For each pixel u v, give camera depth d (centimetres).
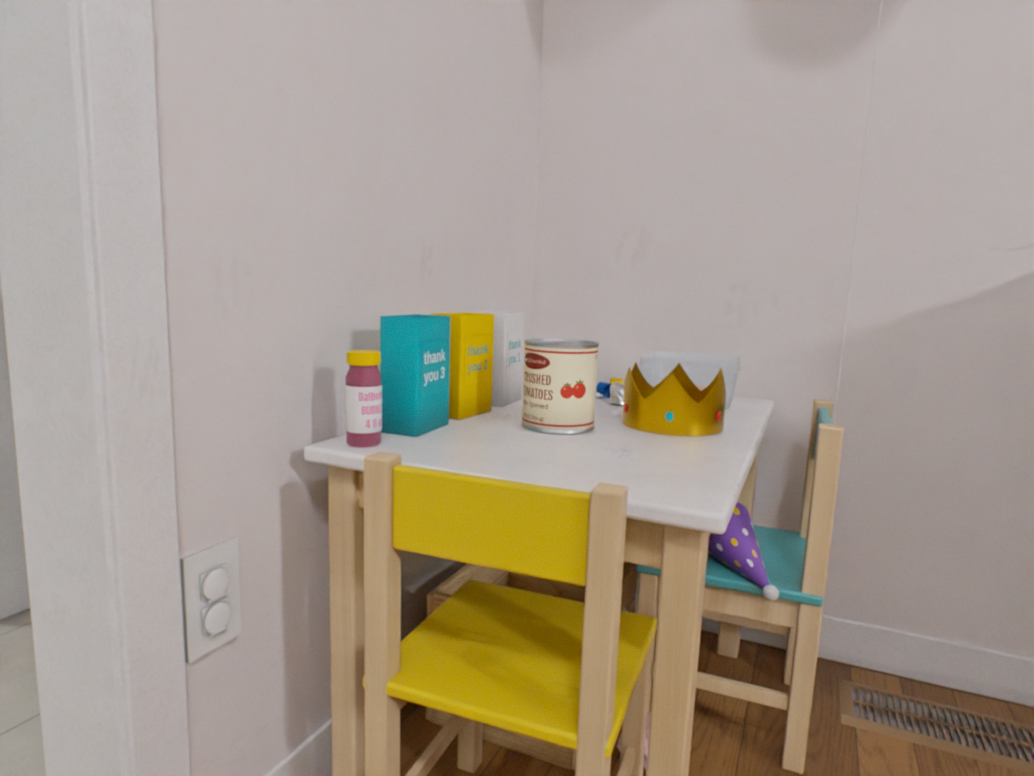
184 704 68.2
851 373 120.2
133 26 56.4
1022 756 102.1
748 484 121.6
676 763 65.5
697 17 122.9
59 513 61.8
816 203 118.9
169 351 63.9
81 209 54.9
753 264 124.6
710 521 58.9
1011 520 113.1
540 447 80.6
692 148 126.3
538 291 143.1
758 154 121.7
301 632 85.4
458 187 110.6
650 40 126.8
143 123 58.1
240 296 71.1
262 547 77.7
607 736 60.8
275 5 71.6
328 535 88.5
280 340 77.1
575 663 73.7
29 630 128.1
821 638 127.6
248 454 74.3
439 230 106.5
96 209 55.2
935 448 116.3
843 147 116.0
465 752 94.7
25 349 60.6
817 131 117.3
